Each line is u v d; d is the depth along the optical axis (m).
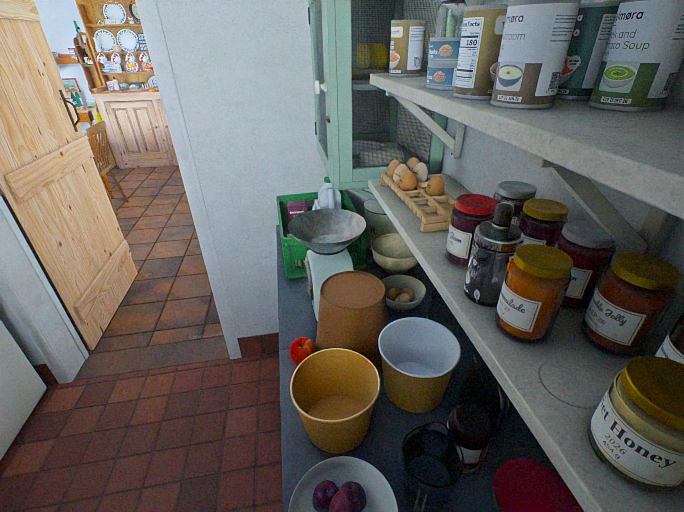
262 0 1.226
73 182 2.072
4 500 1.420
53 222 1.860
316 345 0.961
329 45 0.895
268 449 1.581
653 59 0.376
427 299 1.168
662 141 0.291
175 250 3.108
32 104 1.797
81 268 2.060
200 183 1.503
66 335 1.908
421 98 0.600
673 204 0.224
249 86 1.352
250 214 1.614
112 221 2.476
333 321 0.850
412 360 0.929
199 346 2.123
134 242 3.244
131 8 4.622
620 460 0.324
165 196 4.204
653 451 0.299
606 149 0.273
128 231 3.436
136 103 4.772
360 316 0.829
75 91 4.939
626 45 0.385
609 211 0.431
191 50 1.261
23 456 1.571
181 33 1.232
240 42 1.276
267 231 1.671
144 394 1.839
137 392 1.850
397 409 0.823
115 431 1.666
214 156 1.458
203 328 2.259
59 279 1.859
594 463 0.344
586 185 0.405
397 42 0.788
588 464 0.344
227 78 1.325
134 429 1.673
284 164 1.525
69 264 1.955
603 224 0.441
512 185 0.663
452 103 0.495
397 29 0.776
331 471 0.671
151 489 1.447
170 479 1.479
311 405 0.821
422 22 0.770
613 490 0.324
